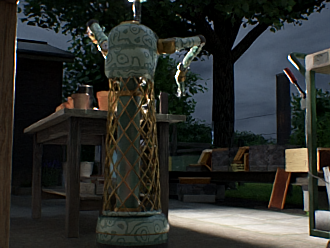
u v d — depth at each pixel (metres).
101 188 3.094
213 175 6.958
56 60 8.557
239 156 6.128
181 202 6.363
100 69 28.636
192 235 3.027
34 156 4.079
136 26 2.516
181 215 4.423
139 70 2.469
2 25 0.763
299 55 1.913
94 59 28.271
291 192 6.099
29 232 3.128
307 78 1.753
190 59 2.904
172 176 8.216
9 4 0.771
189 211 4.886
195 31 10.369
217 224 3.664
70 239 2.816
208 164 6.849
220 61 10.085
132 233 2.396
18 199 6.807
